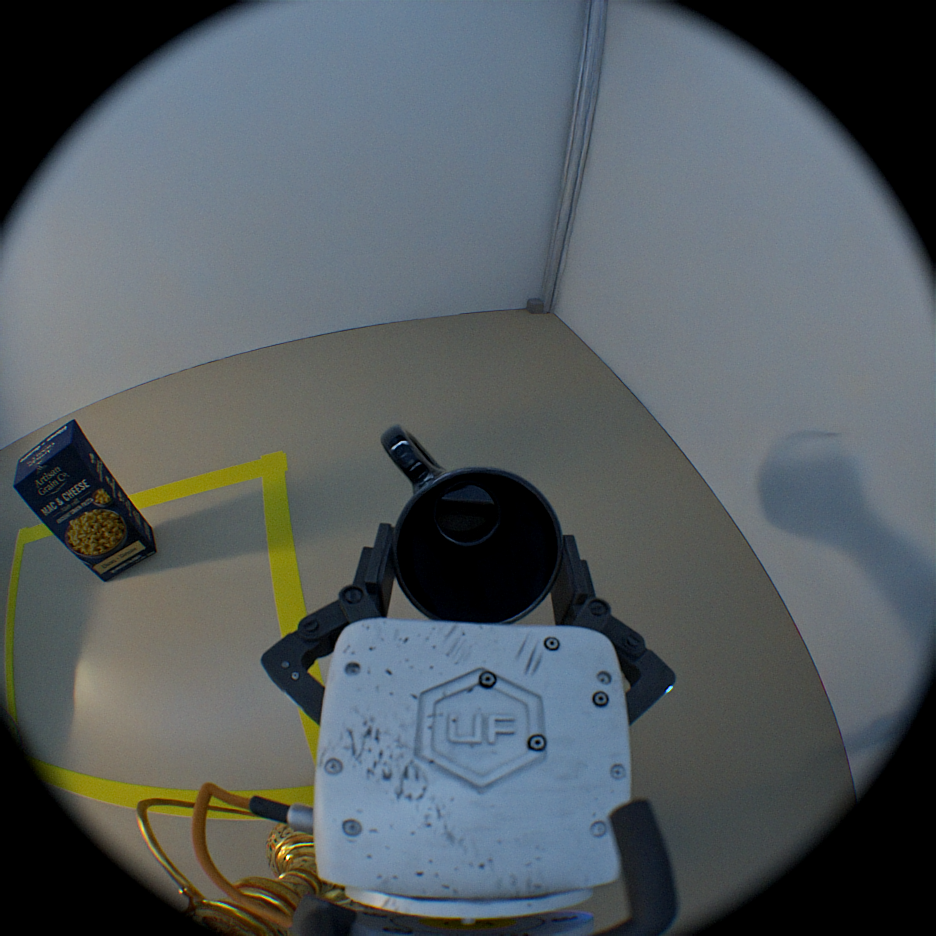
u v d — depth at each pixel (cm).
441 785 8.5
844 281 24.2
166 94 24.5
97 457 31.3
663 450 59.6
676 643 39.4
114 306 48.2
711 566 46.2
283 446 54.3
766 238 32.6
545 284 80.8
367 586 16.3
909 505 21.3
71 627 31.3
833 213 21.1
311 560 43.6
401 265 68.4
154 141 30.5
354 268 65.5
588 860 6.4
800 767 25.5
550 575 18.6
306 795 26.9
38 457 23.5
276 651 13.7
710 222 40.0
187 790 23.8
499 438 58.2
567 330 80.9
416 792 8.3
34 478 22.9
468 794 8.3
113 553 35.8
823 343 30.4
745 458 47.3
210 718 30.0
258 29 22.3
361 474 52.1
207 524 44.9
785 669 35.6
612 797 8.1
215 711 30.7
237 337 66.1
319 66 33.1
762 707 32.7
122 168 30.6
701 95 27.8
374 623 13.1
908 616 19.9
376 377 65.3
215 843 20.4
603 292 67.9
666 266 51.4
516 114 49.4
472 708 10.7
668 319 55.0
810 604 37.2
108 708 26.7
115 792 19.7
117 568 37.4
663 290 53.9
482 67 40.3
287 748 29.8
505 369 69.3
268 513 47.0
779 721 30.9
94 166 26.5
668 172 42.2
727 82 22.3
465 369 68.3
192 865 17.2
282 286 62.5
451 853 6.7
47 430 52.7
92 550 33.0
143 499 45.9
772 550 44.2
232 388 62.0
